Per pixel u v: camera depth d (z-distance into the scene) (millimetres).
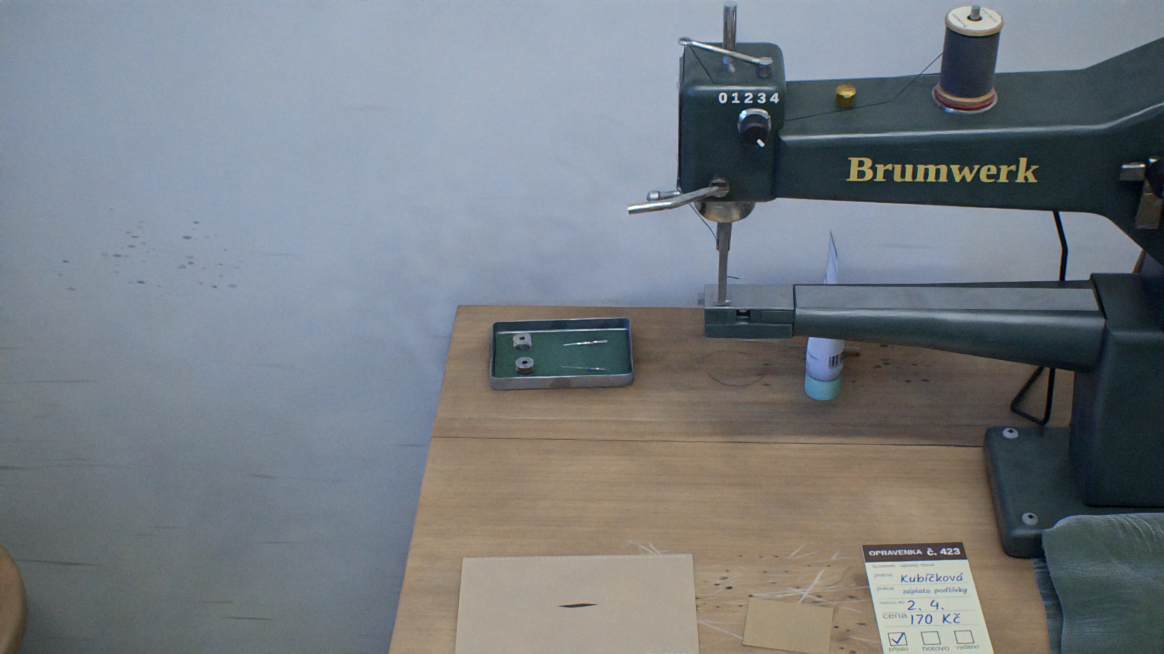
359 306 1503
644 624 1151
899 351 1393
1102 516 1179
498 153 1394
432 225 1444
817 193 1038
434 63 1344
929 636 1136
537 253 1456
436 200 1427
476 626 1153
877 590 1172
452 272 1474
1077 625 1130
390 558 1705
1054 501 1202
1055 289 1137
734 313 1131
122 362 1559
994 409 1330
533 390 1363
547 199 1421
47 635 1807
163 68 1360
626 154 1388
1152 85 1004
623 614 1159
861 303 1129
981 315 1116
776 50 1040
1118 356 1106
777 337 1142
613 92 1352
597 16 1311
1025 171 1020
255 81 1363
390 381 1557
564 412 1339
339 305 1504
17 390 1588
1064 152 1010
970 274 1446
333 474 1635
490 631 1149
